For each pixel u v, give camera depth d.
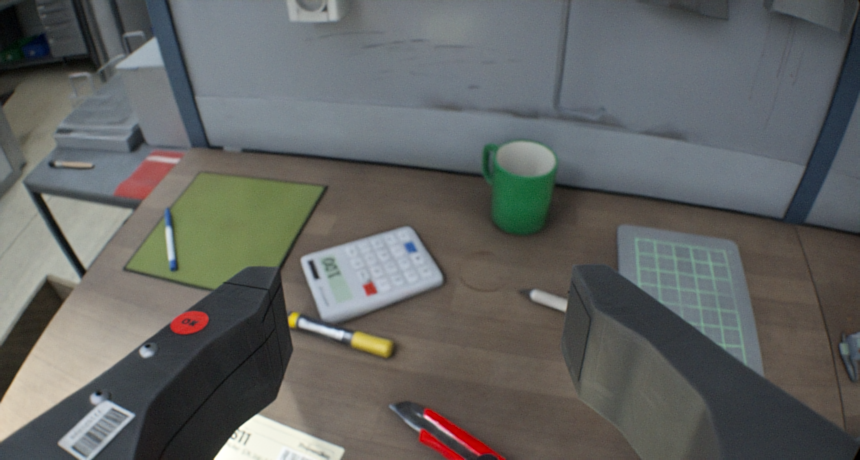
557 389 0.480
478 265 0.606
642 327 0.095
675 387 0.083
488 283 0.585
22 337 1.254
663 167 0.642
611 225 0.644
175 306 0.577
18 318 1.238
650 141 0.622
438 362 0.512
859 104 0.478
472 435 0.451
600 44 0.558
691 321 0.521
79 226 2.059
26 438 0.063
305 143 0.774
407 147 0.732
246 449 0.444
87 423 0.070
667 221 0.644
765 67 0.510
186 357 0.089
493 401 0.476
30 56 3.515
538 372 0.496
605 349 0.102
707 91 0.554
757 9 0.462
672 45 0.530
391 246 0.616
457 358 0.514
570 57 0.580
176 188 0.750
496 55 0.611
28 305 1.281
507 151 0.631
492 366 0.505
